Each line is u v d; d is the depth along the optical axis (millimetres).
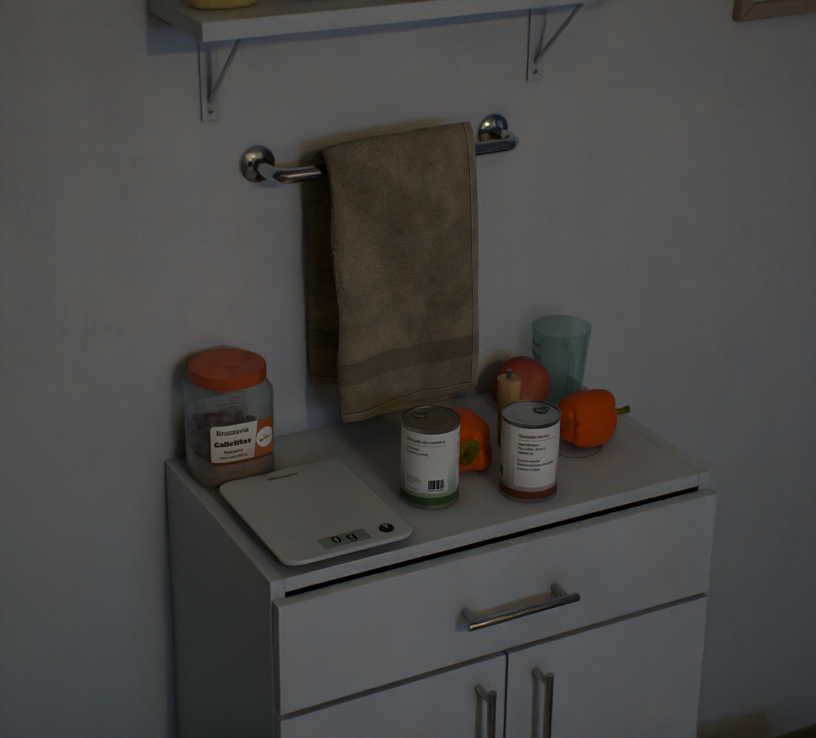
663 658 2275
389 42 2158
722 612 2837
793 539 2853
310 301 2219
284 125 2130
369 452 2251
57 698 2281
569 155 2353
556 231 2390
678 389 2609
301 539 2002
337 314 2228
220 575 2103
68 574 2220
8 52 1936
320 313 2224
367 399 2188
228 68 1998
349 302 2129
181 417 2213
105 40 1984
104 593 2256
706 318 2582
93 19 1968
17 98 1960
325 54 2122
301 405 2294
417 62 2187
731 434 2697
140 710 2352
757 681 2940
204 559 2149
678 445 2652
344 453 2247
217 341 2197
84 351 2114
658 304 2527
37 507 2163
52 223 2034
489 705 2105
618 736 2288
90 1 1959
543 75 2285
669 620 2254
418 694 2092
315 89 2132
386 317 2181
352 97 2161
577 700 2227
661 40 2355
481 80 2242
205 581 2161
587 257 2432
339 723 2049
